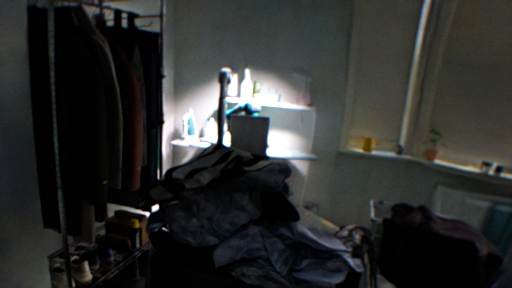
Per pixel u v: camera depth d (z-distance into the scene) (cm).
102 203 150.2
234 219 116.9
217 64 286.4
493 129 235.9
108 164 145.5
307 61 252.9
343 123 259.5
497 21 211.8
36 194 153.2
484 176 248.6
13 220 145.3
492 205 237.3
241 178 119.1
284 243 119.2
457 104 242.0
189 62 296.2
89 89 129.9
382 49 237.5
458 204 258.6
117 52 150.0
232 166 119.0
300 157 260.7
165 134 319.7
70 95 140.9
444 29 223.5
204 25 276.3
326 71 249.5
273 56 263.2
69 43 131.2
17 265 153.0
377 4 222.2
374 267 121.2
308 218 146.2
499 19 211.1
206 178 122.2
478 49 221.7
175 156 339.9
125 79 152.2
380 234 206.0
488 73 224.2
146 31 182.0
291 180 299.1
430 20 224.4
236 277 131.6
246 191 114.8
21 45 124.0
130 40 160.2
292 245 123.9
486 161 246.6
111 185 167.8
